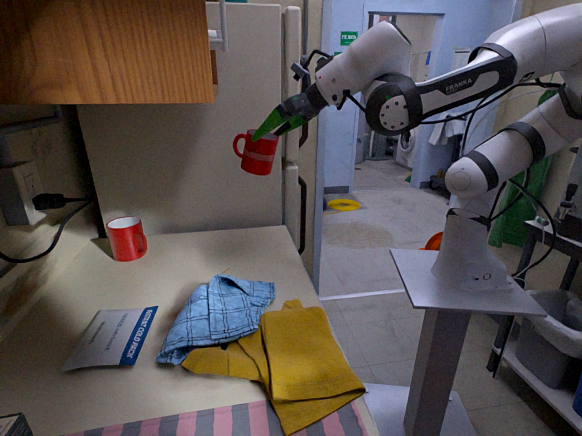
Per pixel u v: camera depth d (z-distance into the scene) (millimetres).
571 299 1426
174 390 484
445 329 1054
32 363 533
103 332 571
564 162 1509
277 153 986
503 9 1655
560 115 709
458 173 827
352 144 4062
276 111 691
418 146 4323
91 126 873
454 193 858
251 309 614
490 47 578
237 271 789
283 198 1060
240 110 922
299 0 1439
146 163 932
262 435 421
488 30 1753
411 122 609
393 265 2576
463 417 1395
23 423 356
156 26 334
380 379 1585
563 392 1355
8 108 668
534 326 1399
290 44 880
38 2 312
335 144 4025
